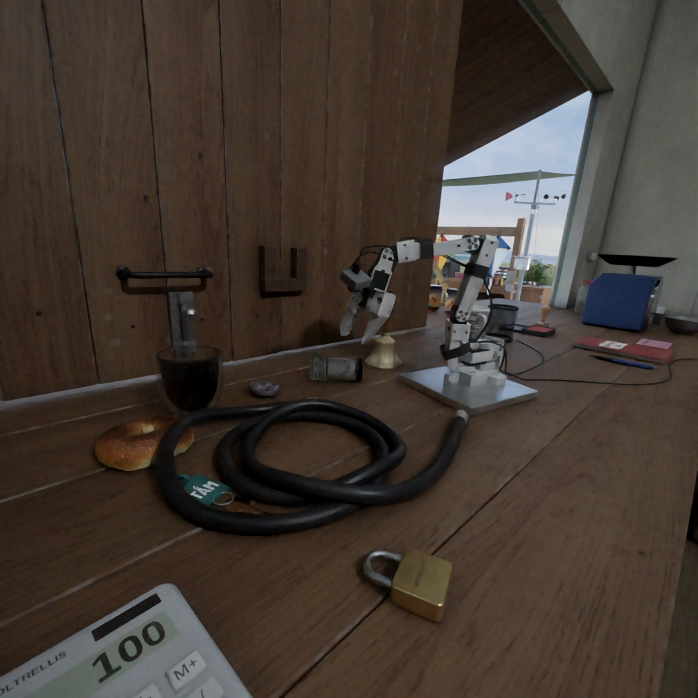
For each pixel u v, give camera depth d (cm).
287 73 69.6
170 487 34.3
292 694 20.9
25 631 23.3
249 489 36.0
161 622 22.3
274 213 74.7
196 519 32.1
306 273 81.0
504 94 168.6
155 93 55.9
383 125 89.5
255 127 67.8
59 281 53.2
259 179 70.7
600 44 146.6
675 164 191.2
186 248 64.4
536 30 133.1
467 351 66.2
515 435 53.0
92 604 25.3
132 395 58.5
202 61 59.3
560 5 116.8
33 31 45.7
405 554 29.0
